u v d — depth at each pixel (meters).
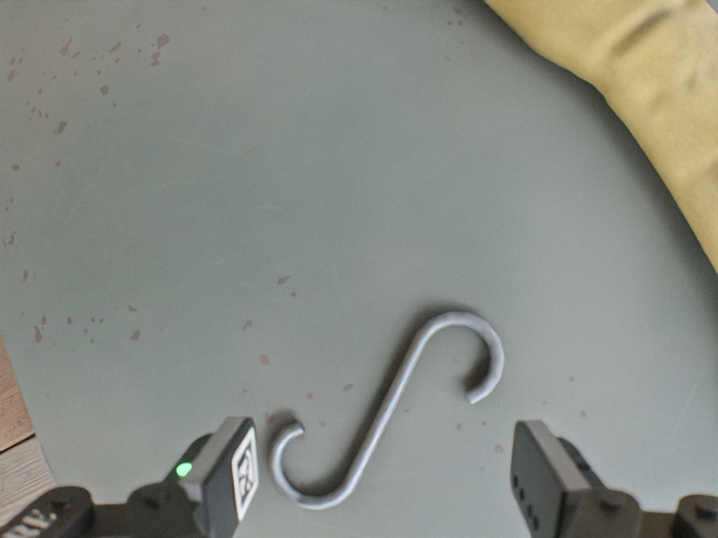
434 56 0.169
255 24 0.177
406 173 0.163
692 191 0.141
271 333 0.158
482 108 0.164
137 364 0.160
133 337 0.162
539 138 0.161
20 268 0.170
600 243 0.154
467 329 0.153
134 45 0.181
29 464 0.326
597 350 0.149
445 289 0.156
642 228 0.153
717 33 0.145
